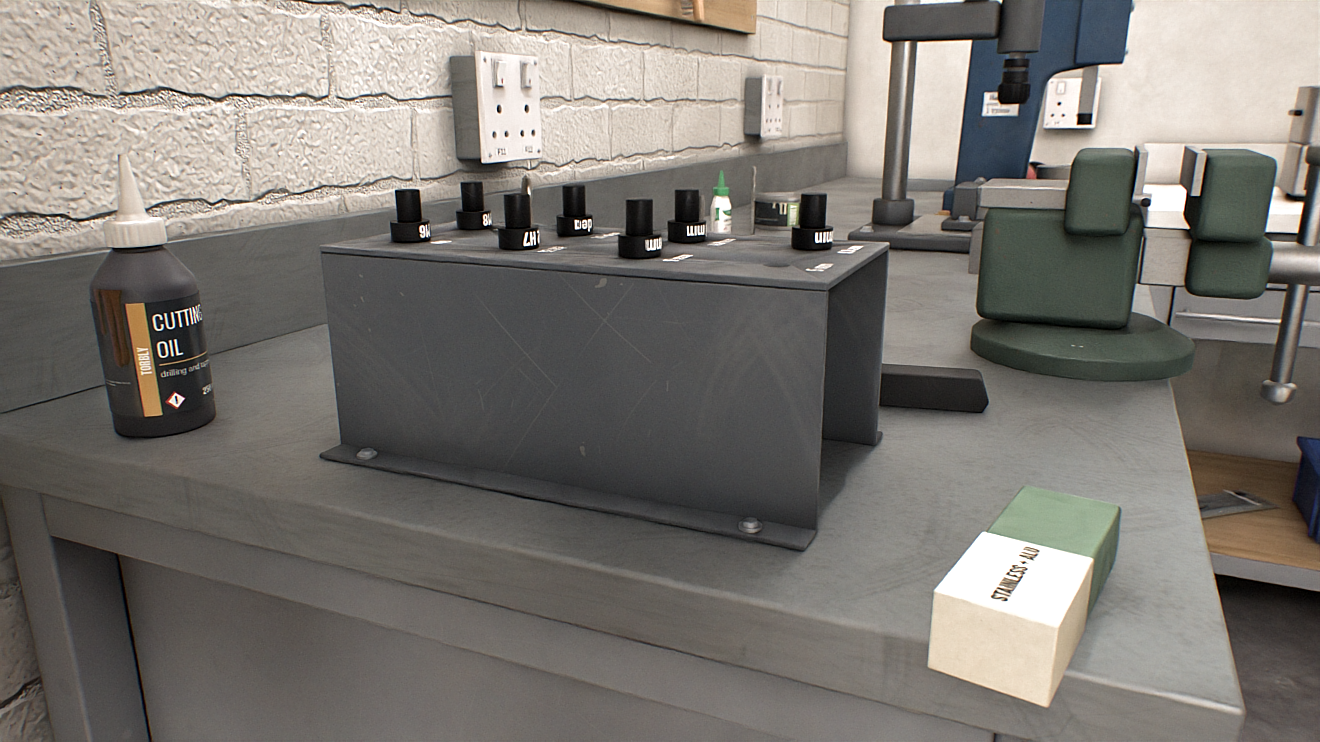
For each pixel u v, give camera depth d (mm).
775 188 2135
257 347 820
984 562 360
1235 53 2280
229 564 571
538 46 1224
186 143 771
